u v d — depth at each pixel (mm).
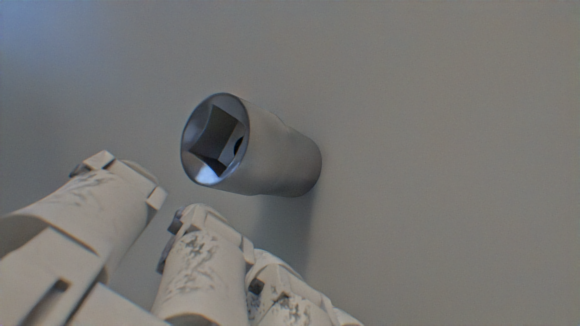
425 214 132
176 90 216
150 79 232
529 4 127
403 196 137
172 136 211
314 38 172
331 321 77
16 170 306
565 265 109
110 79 256
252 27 194
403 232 135
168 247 79
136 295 203
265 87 182
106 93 255
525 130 121
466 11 138
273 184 136
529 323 111
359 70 156
